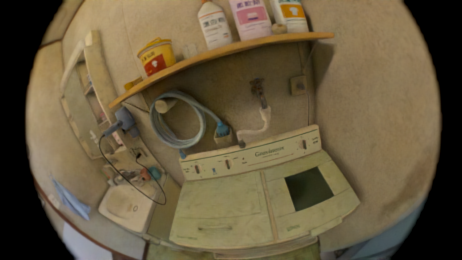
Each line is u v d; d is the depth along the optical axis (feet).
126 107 1.639
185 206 1.488
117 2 0.809
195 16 1.239
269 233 0.961
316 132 1.720
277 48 1.481
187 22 1.272
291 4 0.848
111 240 1.298
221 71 1.638
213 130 2.097
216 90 1.769
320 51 1.266
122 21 1.058
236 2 0.896
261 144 1.825
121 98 1.090
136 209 2.159
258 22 0.992
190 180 1.973
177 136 2.147
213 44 1.119
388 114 0.500
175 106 1.866
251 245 0.915
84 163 1.719
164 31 1.297
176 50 1.456
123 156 2.407
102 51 1.211
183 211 1.415
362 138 0.898
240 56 1.543
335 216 0.799
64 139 1.141
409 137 0.254
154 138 2.166
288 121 2.046
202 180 1.891
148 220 1.527
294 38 0.881
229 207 1.370
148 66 1.060
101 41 1.118
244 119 2.009
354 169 1.044
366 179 0.797
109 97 1.477
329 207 0.924
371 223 0.485
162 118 1.917
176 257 2.237
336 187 1.077
